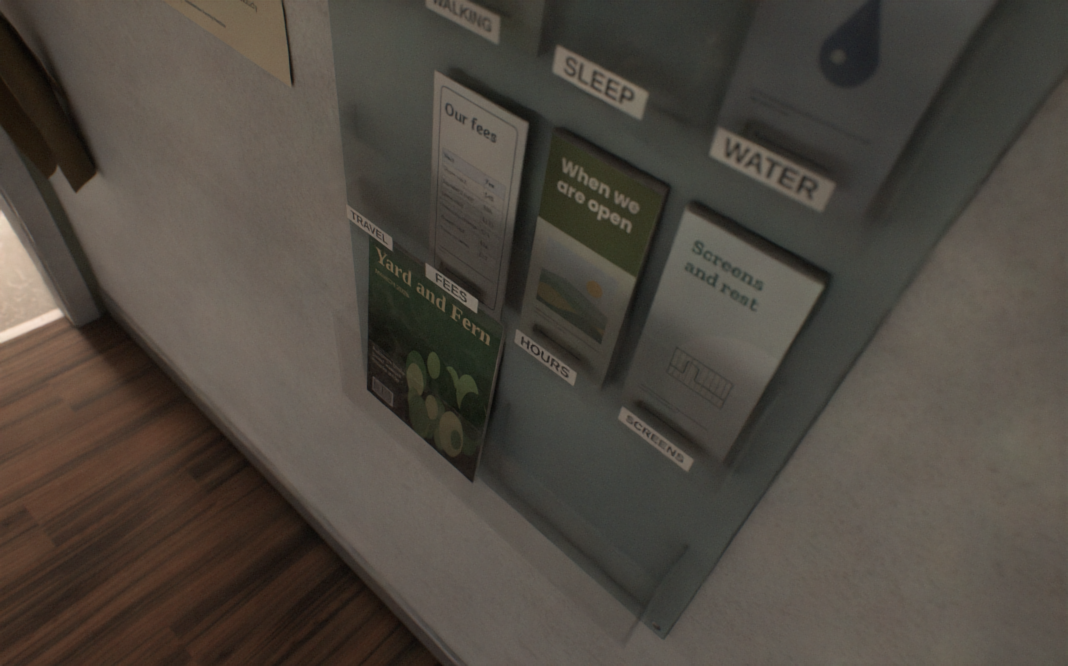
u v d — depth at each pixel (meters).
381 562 1.492
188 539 1.660
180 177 1.144
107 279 1.930
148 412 1.886
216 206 1.101
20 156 1.710
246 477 1.786
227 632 1.528
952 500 0.464
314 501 1.619
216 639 1.516
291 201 0.912
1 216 2.344
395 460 1.132
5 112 1.315
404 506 1.214
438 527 1.152
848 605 0.582
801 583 0.608
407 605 1.511
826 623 0.613
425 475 1.077
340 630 1.556
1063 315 0.366
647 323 0.536
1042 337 0.377
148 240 1.460
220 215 1.109
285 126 0.822
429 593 1.369
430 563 1.273
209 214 1.140
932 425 0.446
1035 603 0.465
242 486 1.768
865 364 0.457
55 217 1.845
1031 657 0.490
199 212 1.167
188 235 1.266
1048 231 0.351
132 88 1.088
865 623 0.579
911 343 0.428
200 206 1.149
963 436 0.436
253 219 1.027
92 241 1.817
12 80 1.239
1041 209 0.348
